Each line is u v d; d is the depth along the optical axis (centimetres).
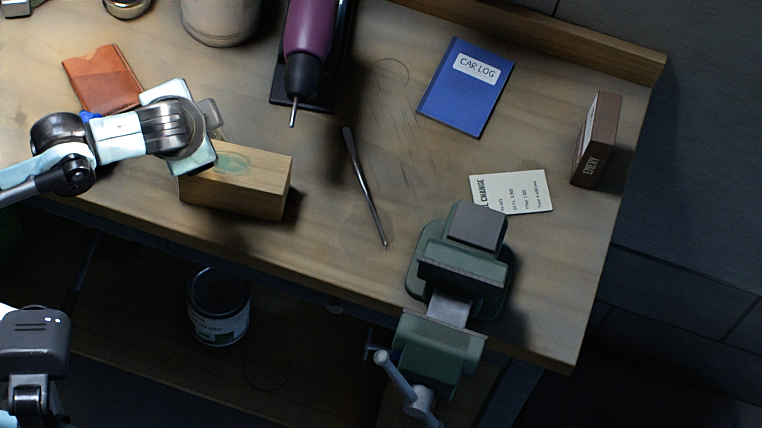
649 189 207.3
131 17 178.7
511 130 178.1
